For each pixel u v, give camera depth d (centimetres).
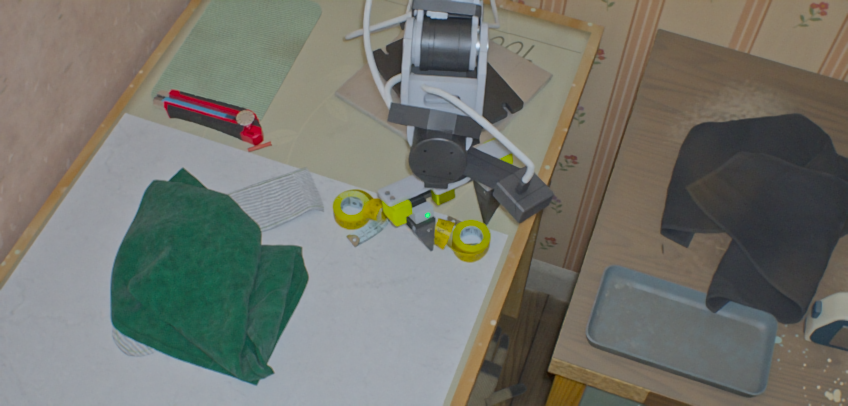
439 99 95.9
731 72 129.0
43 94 111.3
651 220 115.0
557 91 126.4
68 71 114.8
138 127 121.7
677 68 129.2
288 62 128.3
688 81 127.9
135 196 115.6
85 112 121.3
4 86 103.7
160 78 126.4
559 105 125.0
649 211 115.7
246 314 103.1
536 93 125.5
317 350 104.3
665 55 130.5
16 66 104.6
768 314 105.4
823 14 122.2
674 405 103.0
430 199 116.2
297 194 115.2
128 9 123.5
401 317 106.8
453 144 92.2
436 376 102.8
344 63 128.7
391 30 132.4
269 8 134.2
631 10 133.8
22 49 104.7
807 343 105.8
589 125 156.0
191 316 103.6
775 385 102.8
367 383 102.2
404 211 102.6
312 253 111.4
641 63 141.0
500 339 191.6
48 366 102.6
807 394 102.2
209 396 101.0
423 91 93.9
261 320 102.5
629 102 148.4
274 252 108.4
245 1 134.9
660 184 118.0
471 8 93.1
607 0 133.9
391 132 122.1
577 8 137.1
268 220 113.4
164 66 128.0
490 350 190.8
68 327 105.3
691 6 129.3
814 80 128.5
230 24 132.3
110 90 125.6
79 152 122.9
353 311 107.1
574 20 134.1
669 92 126.7
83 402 100.3
